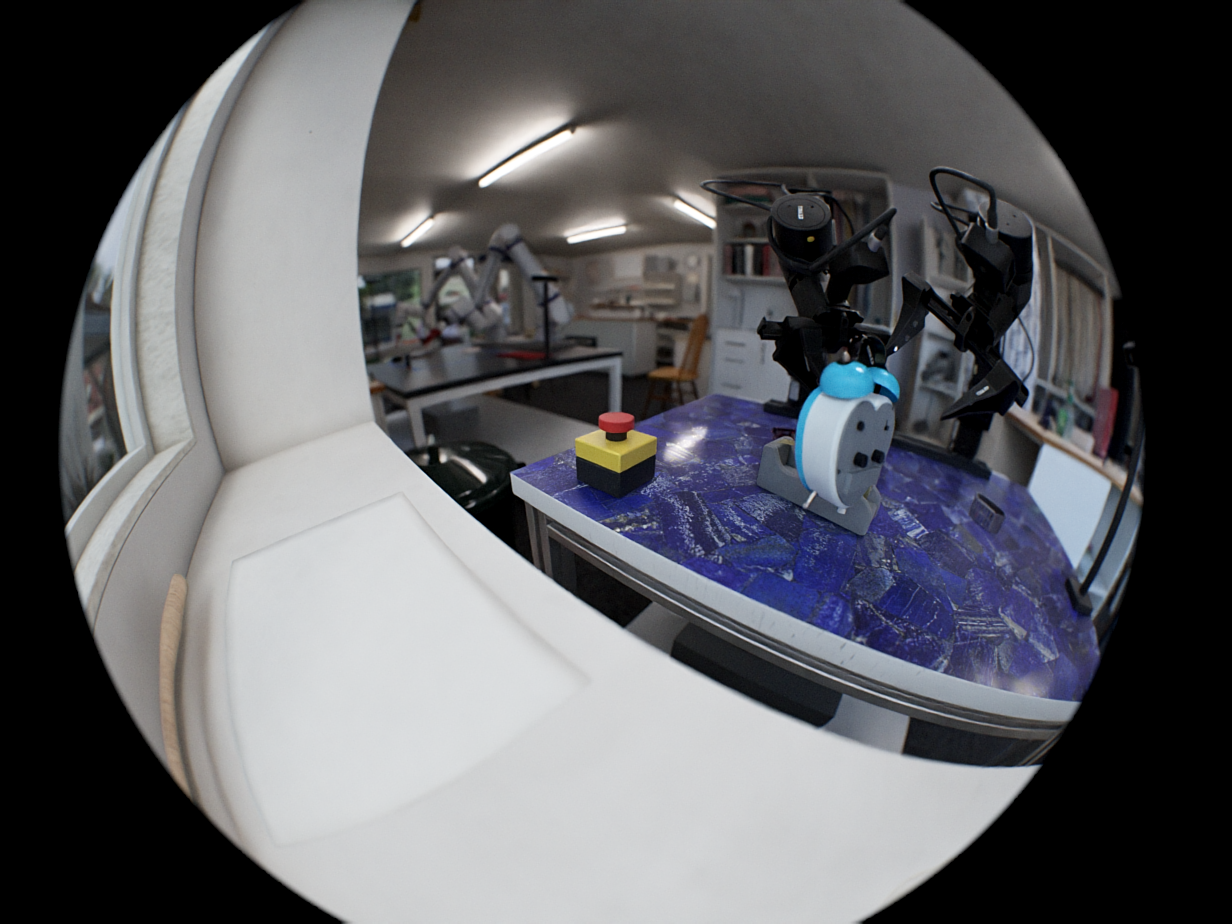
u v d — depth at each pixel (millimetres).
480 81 890
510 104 1178
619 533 306
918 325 211
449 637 150
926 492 334
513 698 121
